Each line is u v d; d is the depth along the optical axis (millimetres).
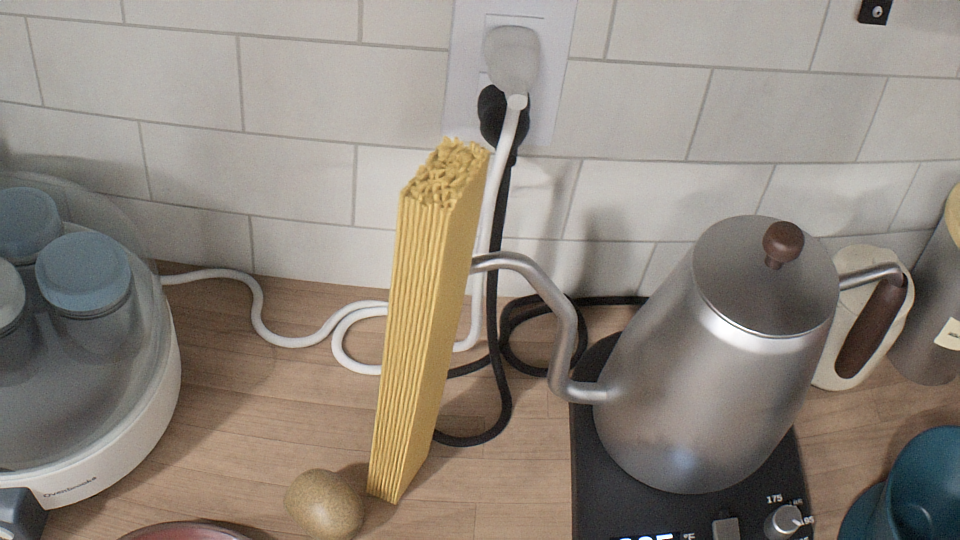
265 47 480
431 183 288
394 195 515
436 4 447
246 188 535
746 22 415
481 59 452
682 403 333
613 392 386
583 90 455
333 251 549
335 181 518
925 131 419
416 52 463
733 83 434
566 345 378
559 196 494
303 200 531
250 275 575
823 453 359
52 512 373
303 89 489
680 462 334
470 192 294
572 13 429
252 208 543
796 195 462
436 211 277
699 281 343
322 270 560
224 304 547
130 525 371
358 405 462
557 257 519
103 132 536
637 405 360
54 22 501
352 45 469
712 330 324
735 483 337
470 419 446
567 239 510
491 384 471
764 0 406
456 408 455
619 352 399
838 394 401
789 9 405
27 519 333
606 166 477
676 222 489
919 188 440
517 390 464
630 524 335
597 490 362
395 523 376
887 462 331
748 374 308
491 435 426
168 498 392
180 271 578
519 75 403
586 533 335
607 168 477
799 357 301
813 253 343
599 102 457
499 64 411
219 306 545
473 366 478
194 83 502
